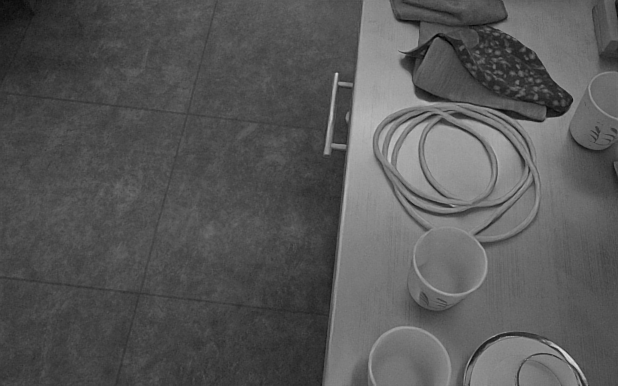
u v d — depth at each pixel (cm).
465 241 67.3
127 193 176.9
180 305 161.7
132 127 188.0
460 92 86.0
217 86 197.5
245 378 153.5
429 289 63.5
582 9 96.5
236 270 167.3
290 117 193.1
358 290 71.7
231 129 189.7
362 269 73.0
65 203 174.2
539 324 70.9
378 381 66.0
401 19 93.0
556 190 79.9
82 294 161.6
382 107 84.9
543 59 90.9
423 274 72.3
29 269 164.2
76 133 185.8
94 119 188.6
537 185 79.0
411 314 70.6
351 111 84.7
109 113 190.0
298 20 213.4
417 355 65.1
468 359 68.4
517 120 85.1
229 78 199.3
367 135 82.4
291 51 206.4
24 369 151.6
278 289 165.3
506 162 81.6
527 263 74.6
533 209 77.5
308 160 185.7
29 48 200.8
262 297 164.0
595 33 94.1
